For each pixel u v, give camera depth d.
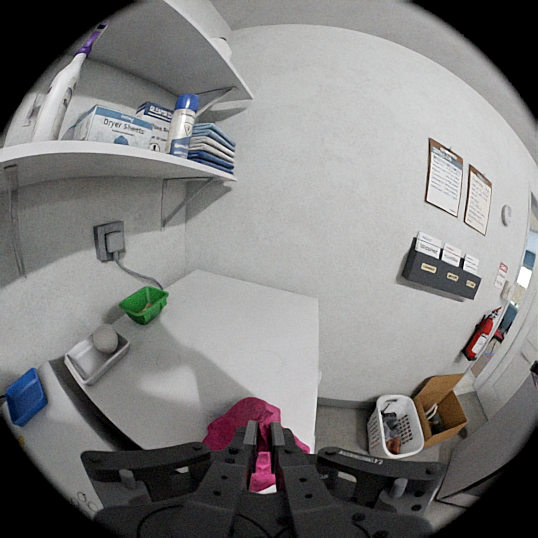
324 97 0.474
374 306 0.741
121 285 0.498
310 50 0.357
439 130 0.371
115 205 0.399
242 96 0.464
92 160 0.149
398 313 0.723
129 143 0.206
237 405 0.205
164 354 0.335
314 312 0.613
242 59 0.430
